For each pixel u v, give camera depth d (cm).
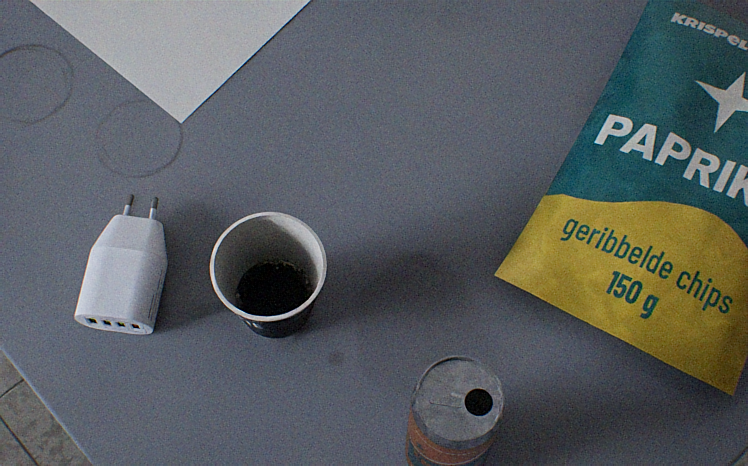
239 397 83.1
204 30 93.9
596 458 81.6
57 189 88.9
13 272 86.4
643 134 84.9
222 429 82.2
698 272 81.9
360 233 87.7
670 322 82.1
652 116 85.3
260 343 84.5
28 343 84.5
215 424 82.4
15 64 92.8
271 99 91.8
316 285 81.4
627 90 87.2
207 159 89.8
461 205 88.6
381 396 83.2
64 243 87.3
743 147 84.1
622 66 90.0
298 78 92.5
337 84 92.3
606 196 83.9
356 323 85.1
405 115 91.3
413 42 93.7
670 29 90.0
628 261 82.4
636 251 82.4
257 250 82.8
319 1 95.0
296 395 83.2
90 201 88.5
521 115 91.4
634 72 88.0
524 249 84.6
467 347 84.5
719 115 85.7
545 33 94.1
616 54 93.4
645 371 83.9
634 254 82.4
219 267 79.4
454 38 93.8
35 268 86.5
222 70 92.6
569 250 83.5
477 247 87.3
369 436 82.1
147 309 82.6
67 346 84.4
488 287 86.2
